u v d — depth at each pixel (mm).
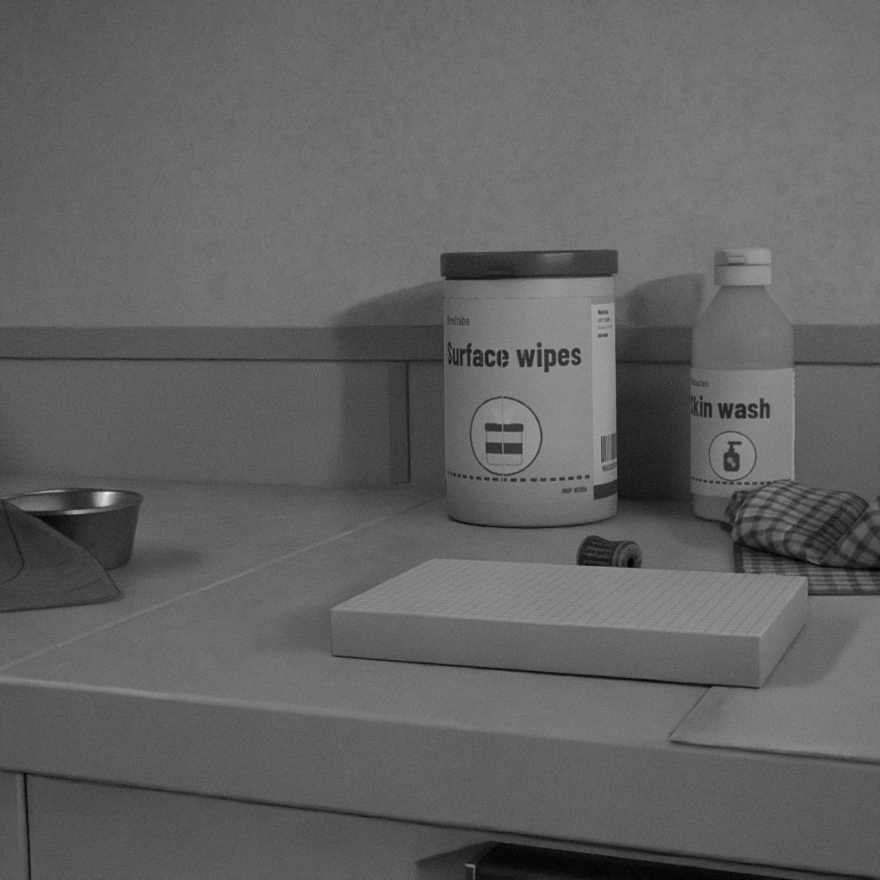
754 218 977
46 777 631
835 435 974
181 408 1147
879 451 965
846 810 491
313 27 1073
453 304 928
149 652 642
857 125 948
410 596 645
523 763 530
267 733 566
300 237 1095
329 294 1092
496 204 1039
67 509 864
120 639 665
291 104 1086
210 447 1141
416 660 615
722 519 904
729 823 506
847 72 947
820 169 959
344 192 1079
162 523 961
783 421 914
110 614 713
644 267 1007
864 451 968
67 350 1173
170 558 846
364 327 1081
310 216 1090
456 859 567
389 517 974
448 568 702
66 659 633
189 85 1114
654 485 1020
